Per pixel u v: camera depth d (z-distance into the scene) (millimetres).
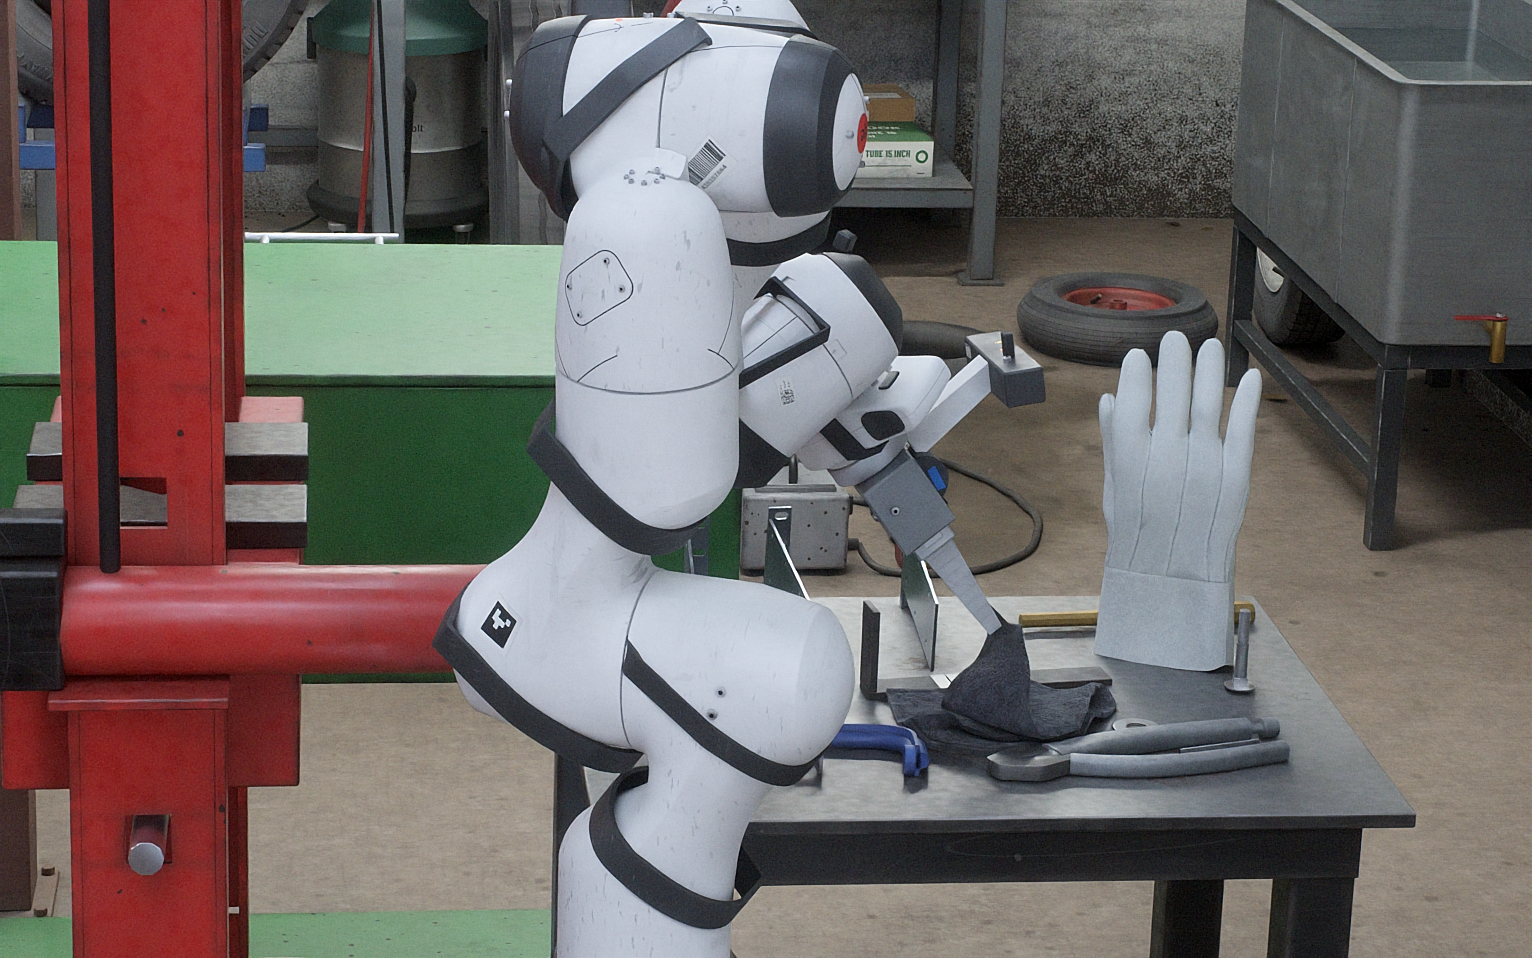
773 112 2106
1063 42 8068
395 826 4664
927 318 7269
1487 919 4508
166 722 2505
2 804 4309
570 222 2106
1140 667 2877
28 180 7882
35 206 7282
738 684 2153
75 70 2371
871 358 2509
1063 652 2905
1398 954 4397
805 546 5672
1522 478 6344
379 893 4460
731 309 2121
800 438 2507
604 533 2135
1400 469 6370
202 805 2525
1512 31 6542
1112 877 2624
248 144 5638
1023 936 4406
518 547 2209
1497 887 4605
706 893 2223
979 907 4484
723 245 2111
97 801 2515
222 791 2524
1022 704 2665
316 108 7912
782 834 2551
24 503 2708
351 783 4799
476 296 3559
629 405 2102
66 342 2421
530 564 2182
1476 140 5729
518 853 4594
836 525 5668
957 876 2609
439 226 7539
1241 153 6698
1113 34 8077
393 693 5127
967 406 2649
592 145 2133
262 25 5646
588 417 2116
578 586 2159
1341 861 2642
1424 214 5754
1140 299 7183
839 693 2173
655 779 2192
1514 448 6522
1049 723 2677
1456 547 5952
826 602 3002
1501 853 4713
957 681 2695
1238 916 4488
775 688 2151
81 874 2529
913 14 8010
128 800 2518
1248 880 4597
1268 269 7217
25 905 4348
